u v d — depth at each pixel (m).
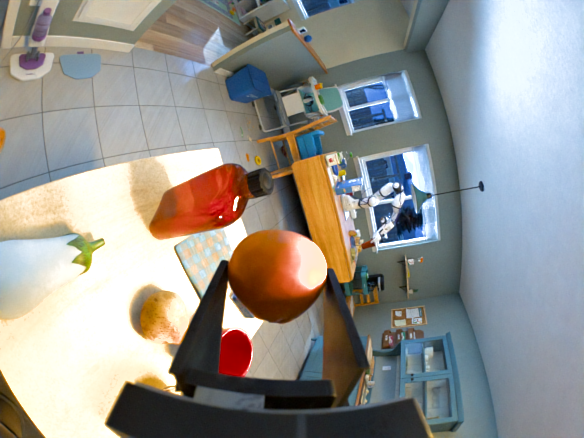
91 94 0.762
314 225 2.260
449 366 1.658
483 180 1.734
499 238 1.523
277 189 2.707
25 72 0.333
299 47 1.809
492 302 1.659
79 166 0.743
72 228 0.187
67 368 0.129
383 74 2.448
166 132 1.303
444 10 1.066
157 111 1.229
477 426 0.964
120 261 0.248
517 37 0.480
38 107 0.476
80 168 0.749
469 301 2.449
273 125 2.907
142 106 1.112
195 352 0.068
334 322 0.100
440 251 2.954
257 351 1.791
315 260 0.113
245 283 0.105
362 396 1.815
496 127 1.200
